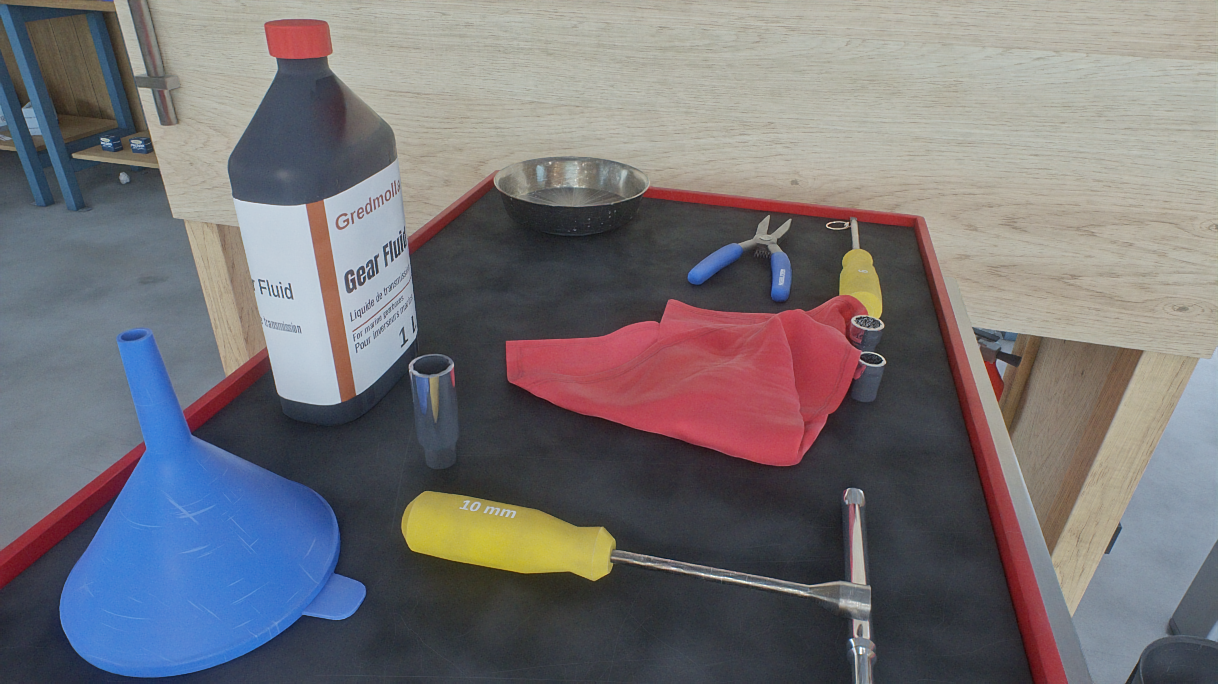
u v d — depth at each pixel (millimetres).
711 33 827
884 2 771
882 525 385
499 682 302
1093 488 992
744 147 877
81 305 2567
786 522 385
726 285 626
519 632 323
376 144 417
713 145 885
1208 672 1180
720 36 826
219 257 1186
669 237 714
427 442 401
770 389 461
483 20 884
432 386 382
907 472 422
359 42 936
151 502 304
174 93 1041
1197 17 711
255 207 376
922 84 798
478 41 898
